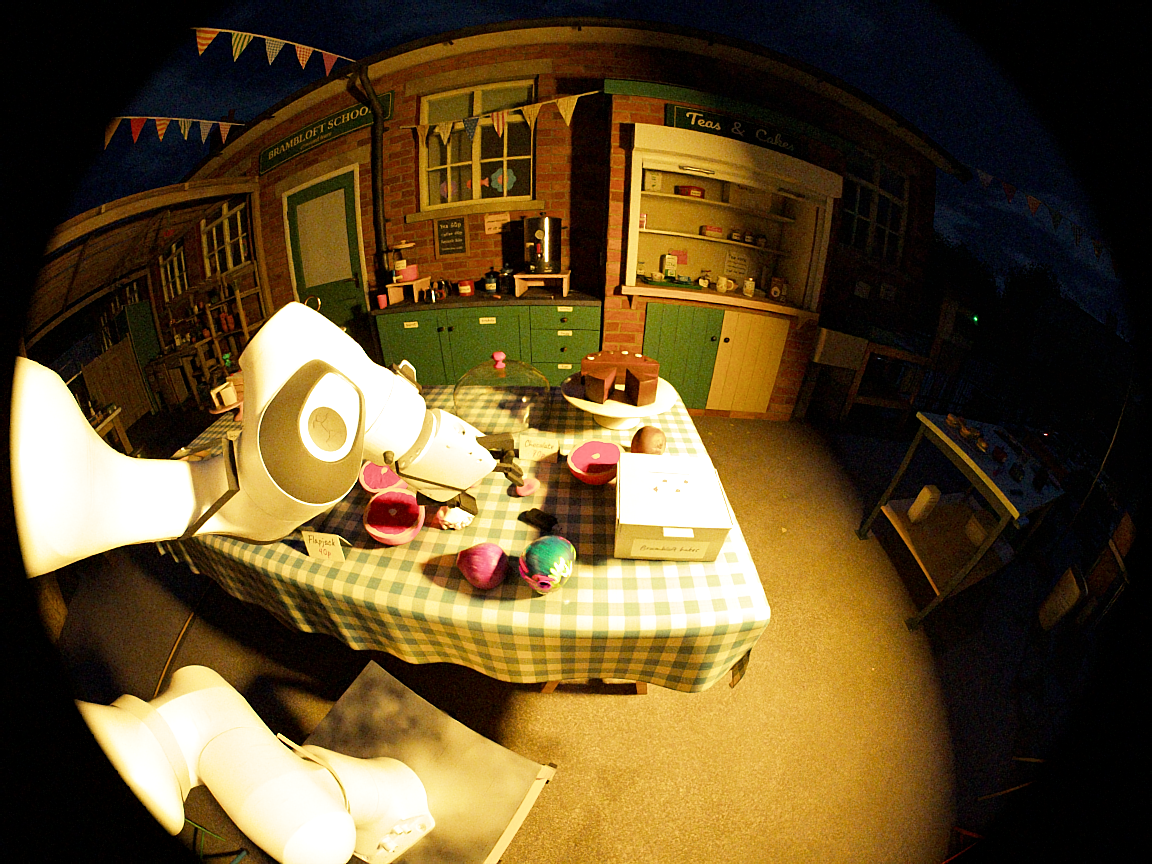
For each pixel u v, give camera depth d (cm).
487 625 42.3
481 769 35.3
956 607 87.9
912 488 169.6
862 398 234.2
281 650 82.4
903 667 75.7
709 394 230.9
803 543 140.5
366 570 46.4
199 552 45.2
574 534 56.1
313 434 17.7
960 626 78.4
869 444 217.8
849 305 228.5
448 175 205.6
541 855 43.0
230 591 49.2
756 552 138.4
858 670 82.2
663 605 44.6
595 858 42.6
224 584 48.4
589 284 250.4
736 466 193.1
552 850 44.8
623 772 67.1
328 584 43.0
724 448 209.0
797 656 93.9
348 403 21.2
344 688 78.8
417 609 42.6
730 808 52.2
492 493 63.9
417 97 156.1
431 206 217.7
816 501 165.2
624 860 41.6
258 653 77.2
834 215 152.0
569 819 54.0
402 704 42.7
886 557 125.6
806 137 124.6
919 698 61.1
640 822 52.5
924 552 97.8
